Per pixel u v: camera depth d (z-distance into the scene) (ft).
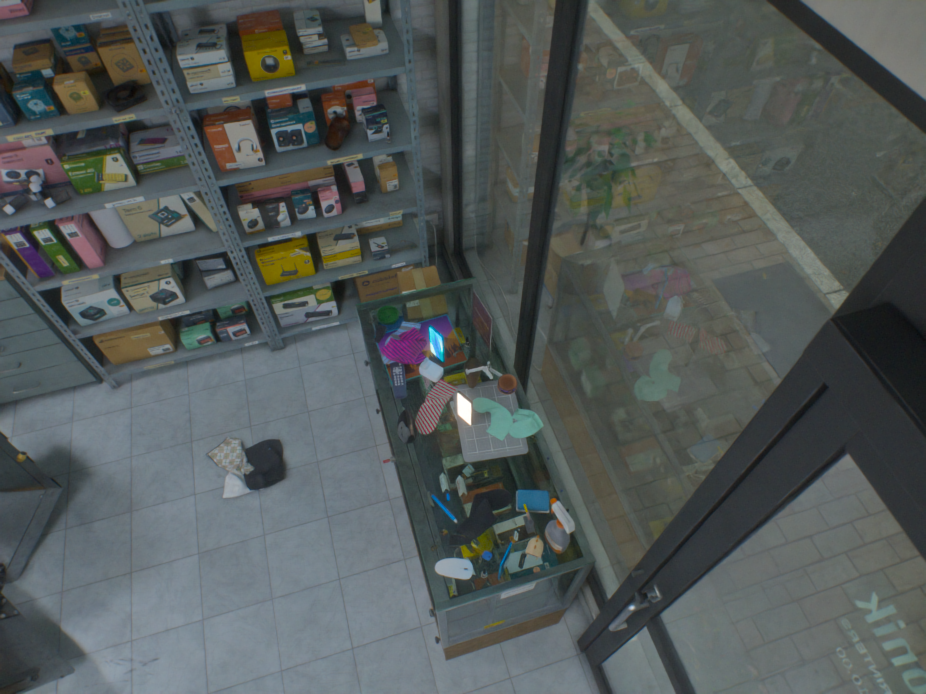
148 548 9.270
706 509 4.034
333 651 8.457
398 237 10.841
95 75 7.642
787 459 3.162
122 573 9.058
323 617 8.709
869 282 2.784
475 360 7.180
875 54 2.388
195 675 8.285
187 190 8.209
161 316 9.868
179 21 7.876
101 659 8.395
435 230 12.177
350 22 8.343
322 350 11.351
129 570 9.083
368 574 9.049
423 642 8.521
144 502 9.685
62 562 9.148
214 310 11.392
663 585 5.157
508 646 8.489
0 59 7.605
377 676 8.279
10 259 8.841
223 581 8.993
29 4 6.256
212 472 9.975
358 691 8.177
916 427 2.265
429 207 11.654
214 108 8.412
